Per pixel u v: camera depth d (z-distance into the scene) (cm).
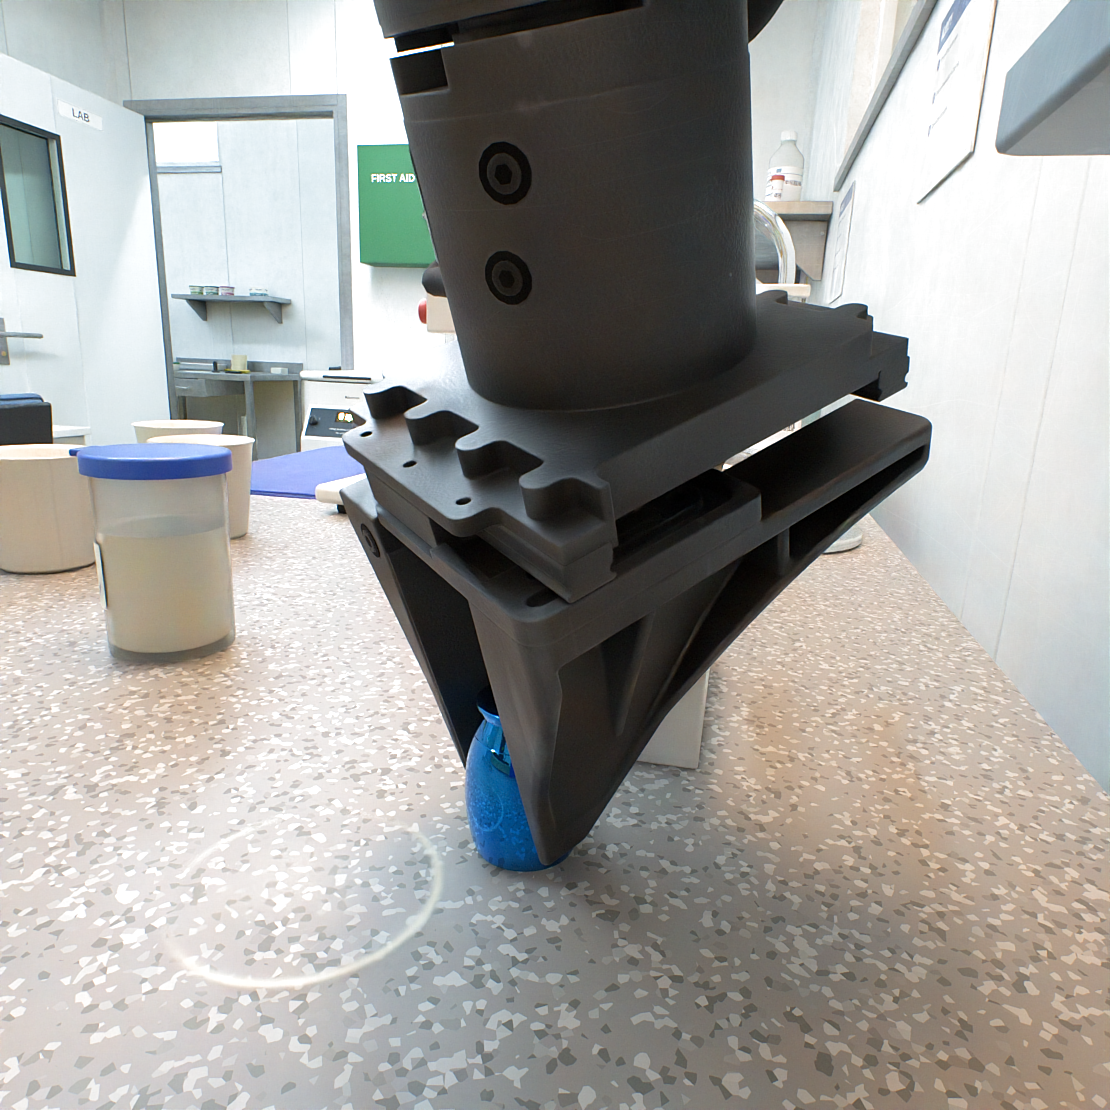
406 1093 12.6
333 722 25.2
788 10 289.2
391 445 14.6
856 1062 13.6
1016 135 31.0
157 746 23.2
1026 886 18.5
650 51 10.4
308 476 72.8
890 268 97.4
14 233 313.9
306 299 556.0
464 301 13.1
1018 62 31.1
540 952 15.8
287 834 19.3
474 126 11.0
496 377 13.5
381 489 15.0
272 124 531.6
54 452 42.9
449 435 14.4
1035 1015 14.7
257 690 27.3
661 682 16.9
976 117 62.6
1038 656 41.1
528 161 11.0
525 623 11.5
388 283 346.8
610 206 11.2
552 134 10.7
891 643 34.8
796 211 185.6
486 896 17.4
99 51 345.2
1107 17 23.1
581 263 11.7
